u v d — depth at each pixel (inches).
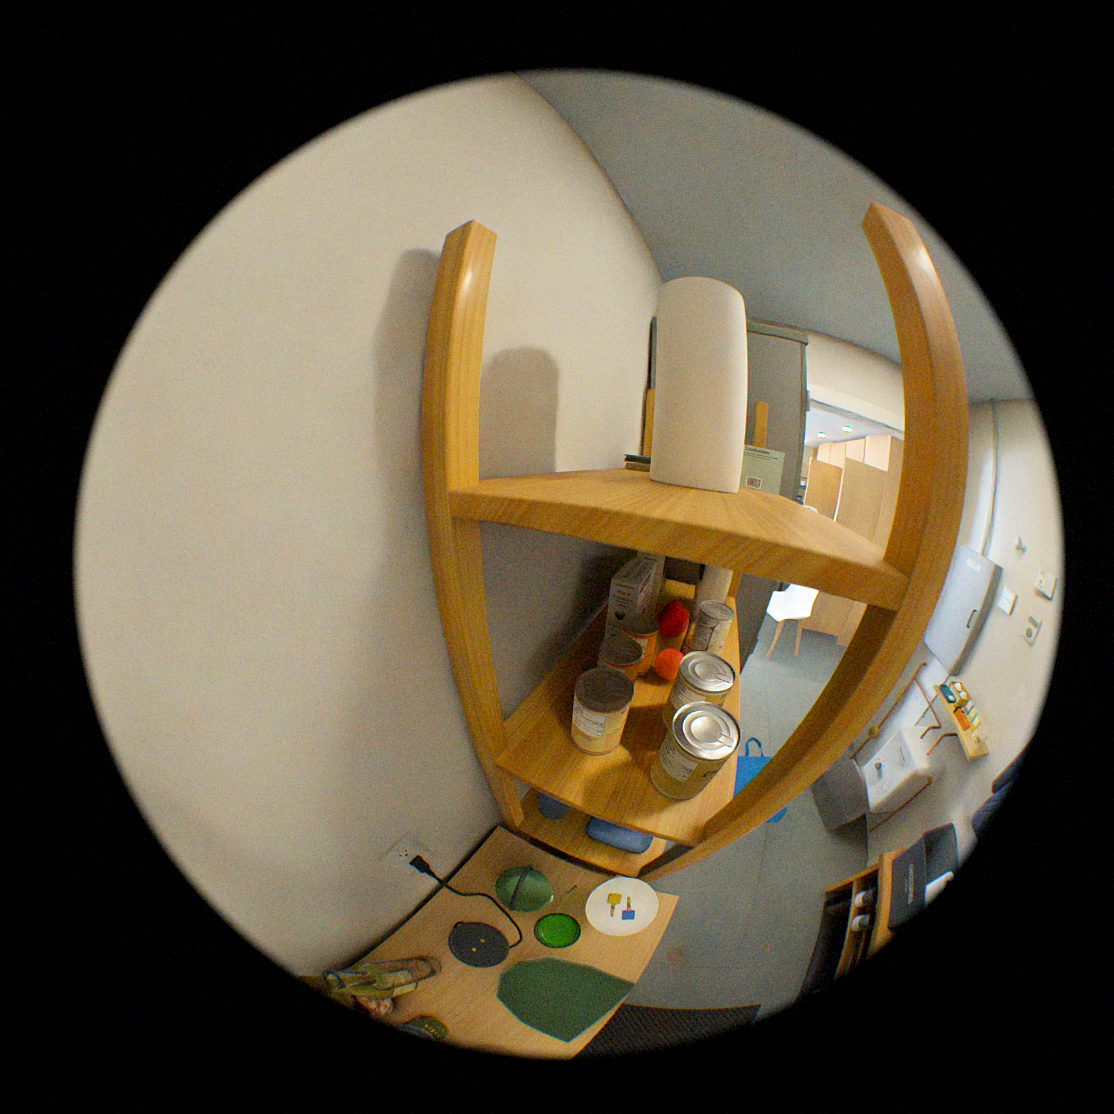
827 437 111.15
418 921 7.11
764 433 24.77
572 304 13.30
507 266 8.12
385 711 8.67
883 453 62.89
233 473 3.20
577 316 14.18
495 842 16.16
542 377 13.13
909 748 17.54
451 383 6.63
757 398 25.19
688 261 23.88
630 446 29.24
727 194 8.11
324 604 6.31
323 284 3.02
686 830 9.04
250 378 2.72
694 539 5.11
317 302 3.23
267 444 3.86
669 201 12.20
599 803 10.99
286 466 4.54
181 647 2.00
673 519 5.22
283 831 3.31
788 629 106.30
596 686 13.82
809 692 69.31
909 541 2.96
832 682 5.10
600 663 17.03
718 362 9.51
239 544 3.72
